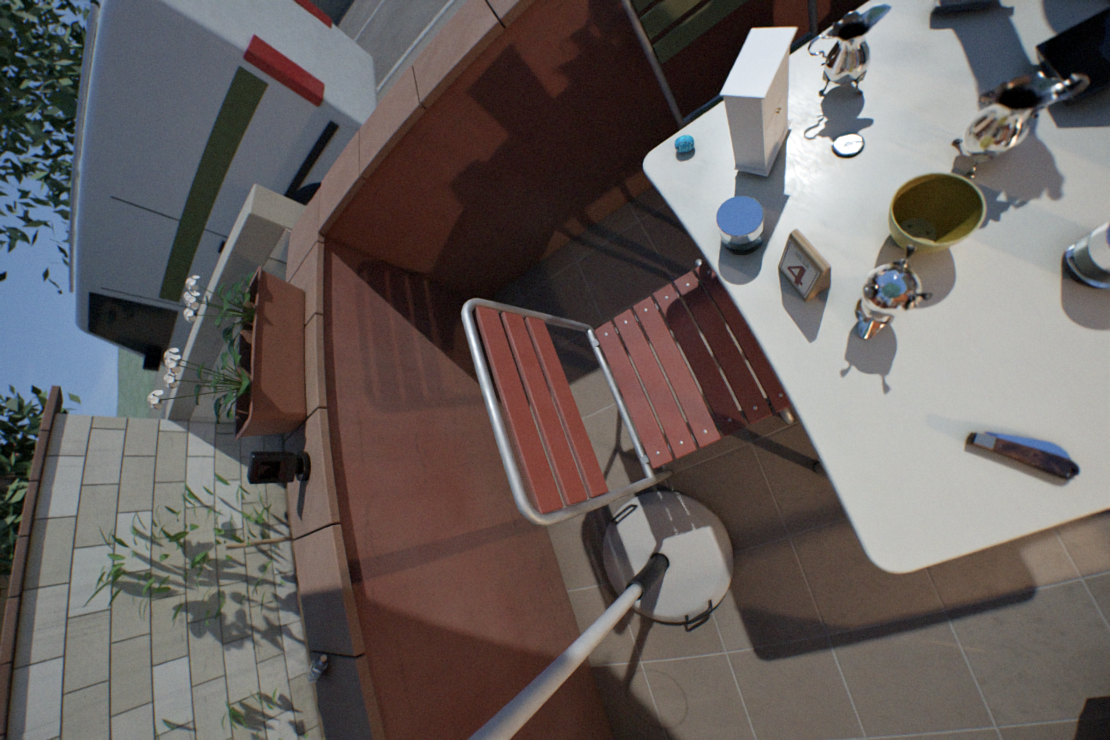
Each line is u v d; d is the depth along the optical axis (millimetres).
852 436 404
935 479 344
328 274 1096
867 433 394
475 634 950
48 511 1459
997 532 300
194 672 1691
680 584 1063
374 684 671
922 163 382
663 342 868
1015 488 297
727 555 1027
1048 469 275
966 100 353
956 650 693
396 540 906
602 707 1194
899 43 402
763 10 814
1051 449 279
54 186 2315
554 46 813
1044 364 295
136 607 1615
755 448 1088
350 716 648
